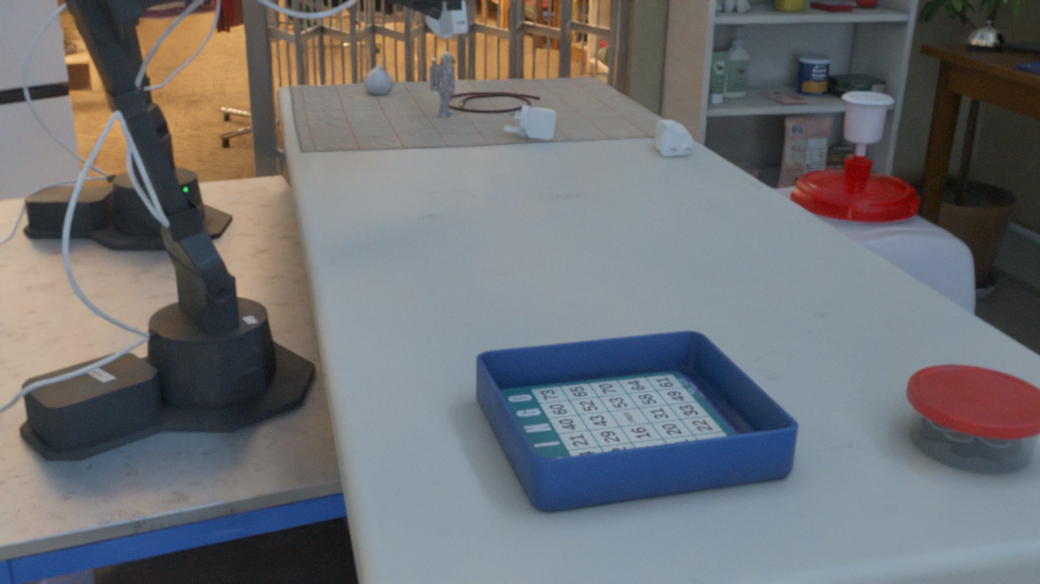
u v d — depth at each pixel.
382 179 1.368
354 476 0.717
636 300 1.008
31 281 1.448
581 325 0.951
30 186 3.241
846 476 0.725
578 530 0.660
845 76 2.957
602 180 1.383
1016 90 2.241
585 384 0.815
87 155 4.248
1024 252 3.130
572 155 1.496
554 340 0.920
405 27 2.654
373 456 0.737
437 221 1.215
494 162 1.454
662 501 0.692
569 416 0.768
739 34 2.856
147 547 0.954
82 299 0.995
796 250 1.146
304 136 1.564
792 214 1.263
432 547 0.641
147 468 1.015
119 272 1.485
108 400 1.043
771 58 3.018
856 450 0.757
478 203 1.281
